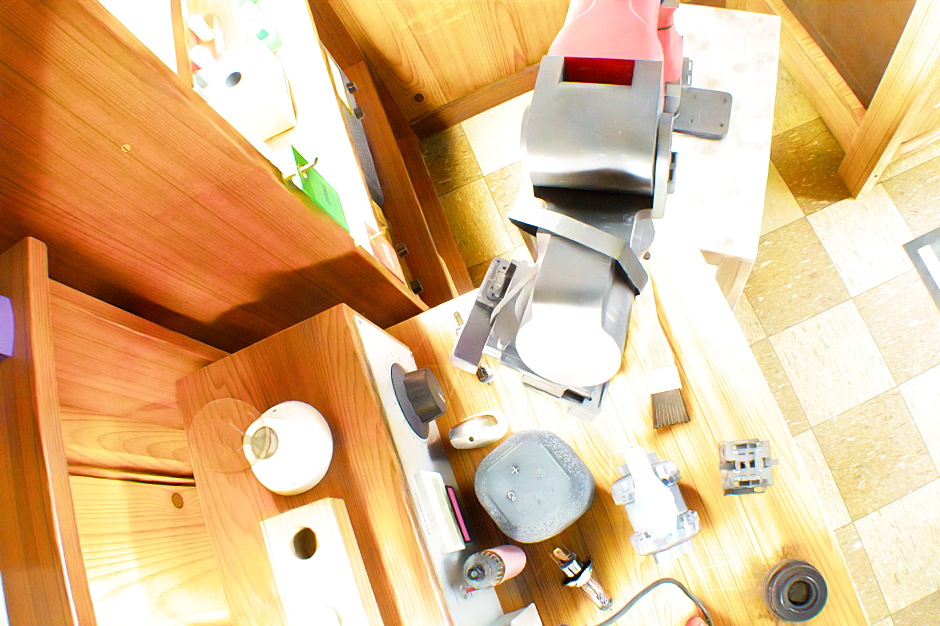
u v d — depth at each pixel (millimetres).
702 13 873
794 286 1435
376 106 1343
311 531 559
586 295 317
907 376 1309
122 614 586
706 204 794
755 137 801
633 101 321
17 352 385
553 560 675
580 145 327
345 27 1290
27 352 382
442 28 1458
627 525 667
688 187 806
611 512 675
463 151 1760
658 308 724
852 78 1316
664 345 697
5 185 395
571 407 452
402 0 1345
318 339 611
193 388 633
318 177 570
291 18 980
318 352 608
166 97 391
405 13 1379
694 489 659
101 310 519
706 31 863
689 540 604
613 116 321
